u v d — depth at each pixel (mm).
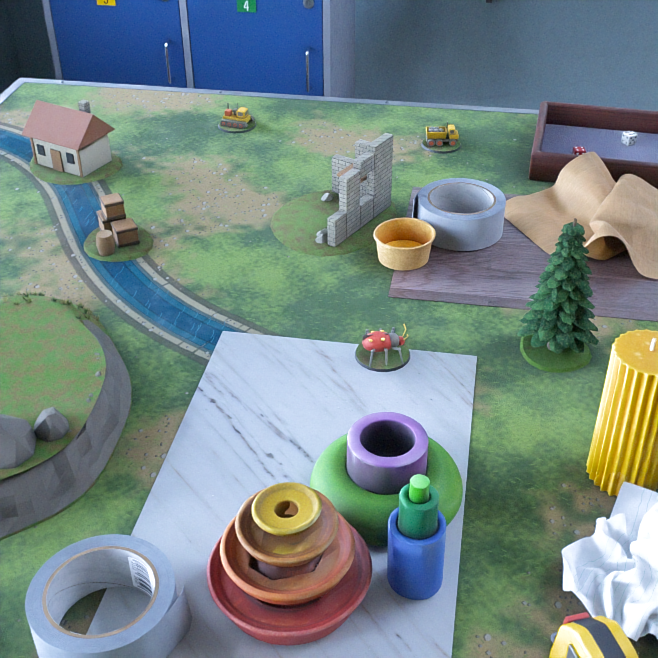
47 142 1360
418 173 1372
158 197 1319
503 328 1066
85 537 825
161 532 827
